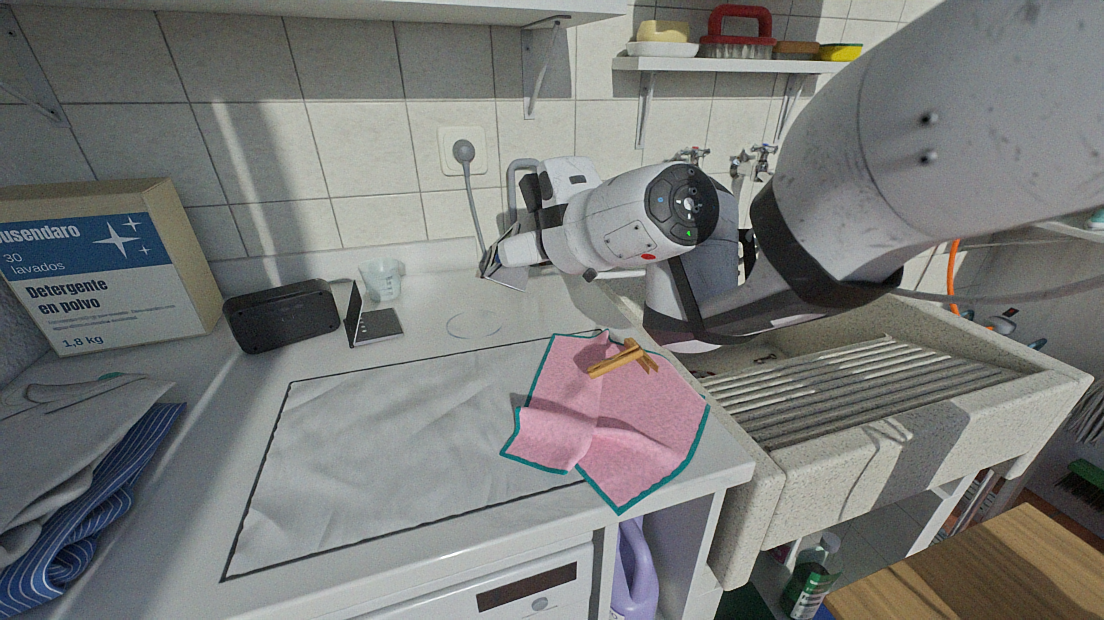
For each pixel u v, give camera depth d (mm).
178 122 643
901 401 647
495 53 733
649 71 794
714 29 762
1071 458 1396
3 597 299
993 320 1370
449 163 781
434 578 367
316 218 763
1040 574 534
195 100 638
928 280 1444
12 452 371
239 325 575
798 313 294
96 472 401
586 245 426
